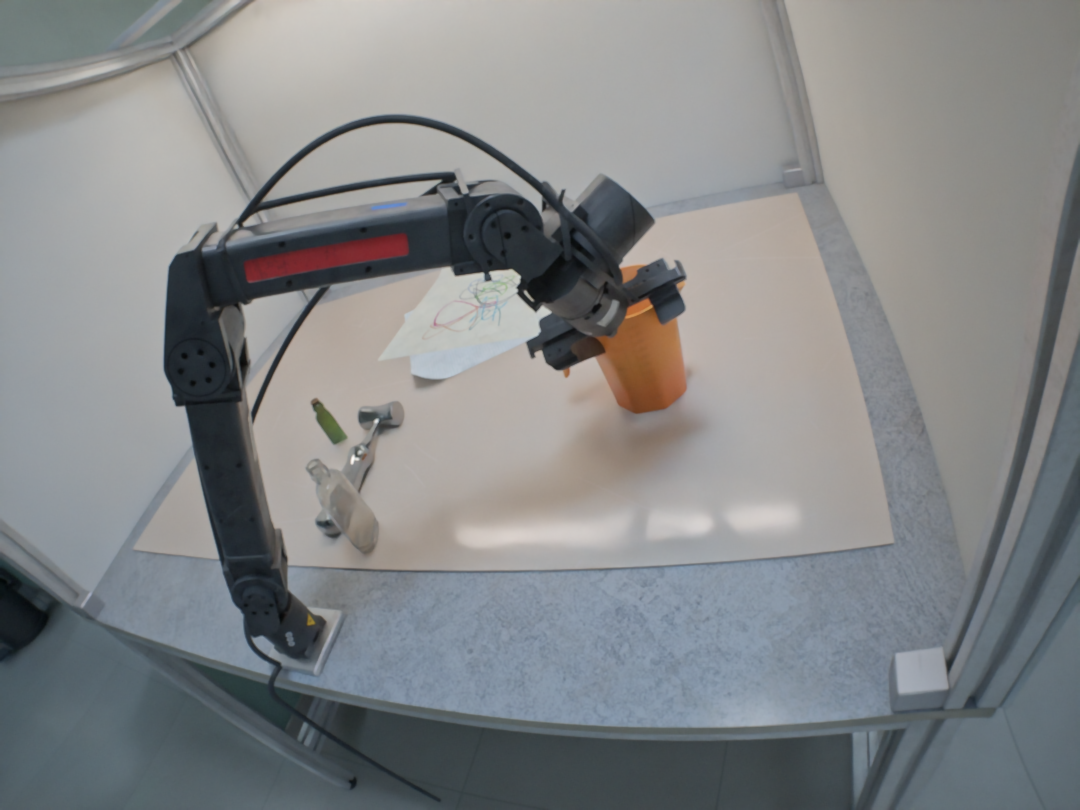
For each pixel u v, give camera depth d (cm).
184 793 143.6
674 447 67.0
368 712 152.3
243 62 115.3
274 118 124.4
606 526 61.9
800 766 103.0
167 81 112.6
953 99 29.4
